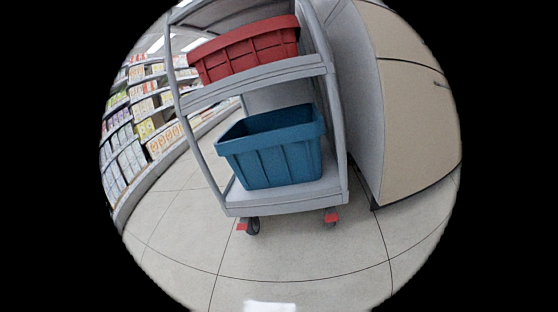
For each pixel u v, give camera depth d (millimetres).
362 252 409
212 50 340
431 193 451
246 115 923
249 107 952
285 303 310
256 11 485
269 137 443
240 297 343
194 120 2280
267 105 940
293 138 439
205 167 460
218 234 639
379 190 439
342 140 384
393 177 392
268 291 364
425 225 346
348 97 606
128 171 967
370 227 487
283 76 327
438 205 367
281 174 525
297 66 316
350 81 518
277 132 435
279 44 348
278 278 409
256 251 531
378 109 356
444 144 317
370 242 431
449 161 341
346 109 689
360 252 413
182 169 1445
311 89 832
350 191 691
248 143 456
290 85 877
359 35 292
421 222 373
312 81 810
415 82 263
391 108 308
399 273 249
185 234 654
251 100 932
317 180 531
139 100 1271
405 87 277
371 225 493
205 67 378
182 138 1920
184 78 2094
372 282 283
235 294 355
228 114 3523
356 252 419
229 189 612
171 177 1343
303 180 534
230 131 602
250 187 564
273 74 330
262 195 533
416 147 342
